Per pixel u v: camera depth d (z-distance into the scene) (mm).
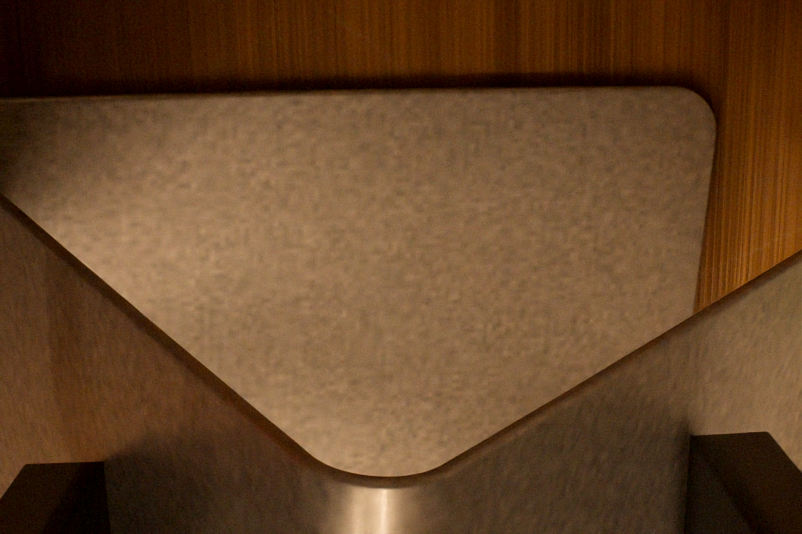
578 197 208
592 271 212
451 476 123
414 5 196
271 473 127
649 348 142
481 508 127
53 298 155
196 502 138
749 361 158
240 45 194
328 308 206
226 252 201
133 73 192
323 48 196
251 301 204
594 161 206
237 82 195
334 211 202
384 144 200
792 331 164
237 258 201
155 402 141
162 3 190
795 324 164
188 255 200
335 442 213
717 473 140
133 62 192
